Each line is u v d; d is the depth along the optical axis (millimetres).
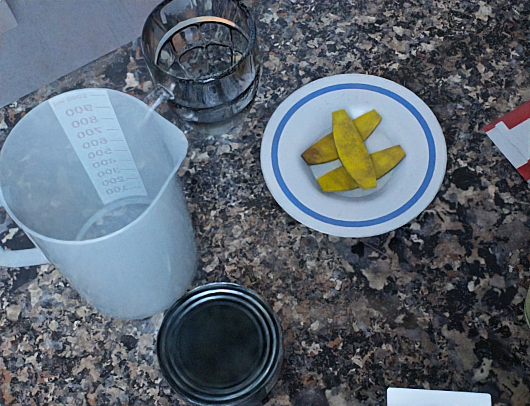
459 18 718
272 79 705
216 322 589
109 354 615
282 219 651
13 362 618
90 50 1527
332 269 631
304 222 631
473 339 603
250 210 656
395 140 664
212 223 653
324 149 661
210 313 592
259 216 653
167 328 589
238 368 575
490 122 675
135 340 618
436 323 609
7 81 1511
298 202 639
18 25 1561
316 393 594
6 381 612
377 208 634
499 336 603
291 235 645
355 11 728
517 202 645
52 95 712
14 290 641
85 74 719
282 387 597
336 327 613
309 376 599
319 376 599
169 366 578
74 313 630
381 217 630
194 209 659
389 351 603
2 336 626
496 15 717
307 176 653
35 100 711
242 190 664
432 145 652
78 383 608
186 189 667
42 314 631
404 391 343
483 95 685
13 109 709
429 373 595
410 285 622
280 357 573
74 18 1560
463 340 603
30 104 710
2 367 617
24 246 656
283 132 666
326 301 621
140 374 608
